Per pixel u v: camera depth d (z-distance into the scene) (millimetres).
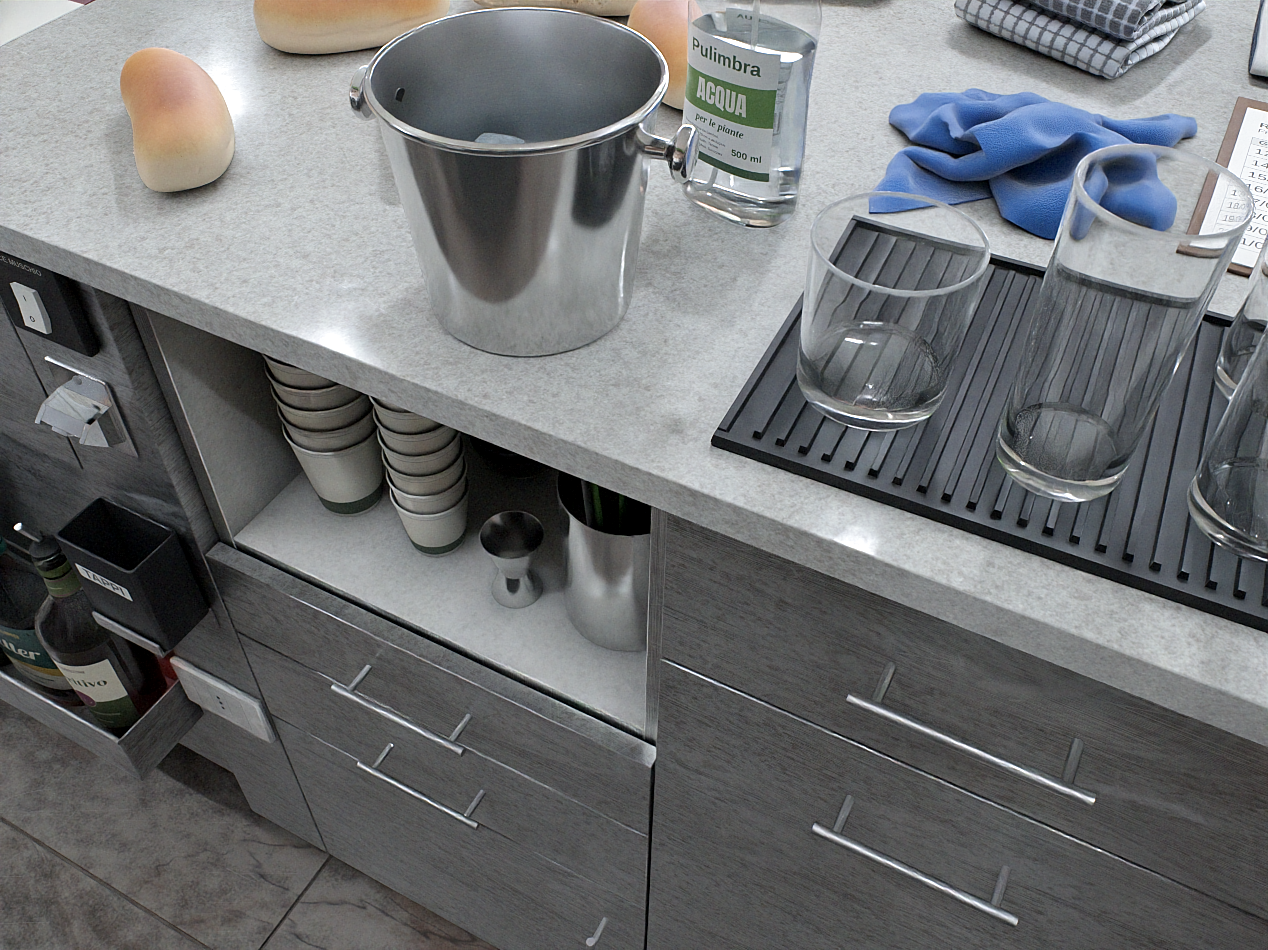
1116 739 555
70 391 854
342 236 684
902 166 723
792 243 683
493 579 917
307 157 749
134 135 705
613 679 851
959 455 544
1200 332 613
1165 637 479
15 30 880
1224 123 794
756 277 658
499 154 497
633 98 596
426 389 590
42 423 849
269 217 698
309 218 698
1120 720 545
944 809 666
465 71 609
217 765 1542
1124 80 838
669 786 814
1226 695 462
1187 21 871
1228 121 796
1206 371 596
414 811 1107
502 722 879
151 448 863
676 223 697
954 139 731
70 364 836
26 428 954
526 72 619
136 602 932
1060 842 633
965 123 758
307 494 982
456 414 592
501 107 629
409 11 847
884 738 649
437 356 605
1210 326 624
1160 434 556
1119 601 493
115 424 853
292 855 1452
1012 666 557
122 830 1474
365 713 1003
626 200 555
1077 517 517
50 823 1479
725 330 623
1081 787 592
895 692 616
